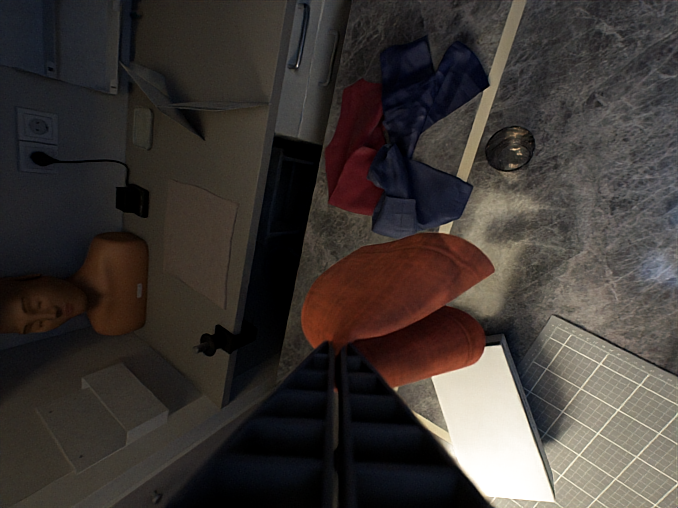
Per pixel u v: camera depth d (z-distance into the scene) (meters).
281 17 0.661
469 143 0.529
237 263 0.827
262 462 0.061
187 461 0.873
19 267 0.933
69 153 0.938
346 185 0.635
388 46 0.581
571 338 0.484
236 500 0.062
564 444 0.506
